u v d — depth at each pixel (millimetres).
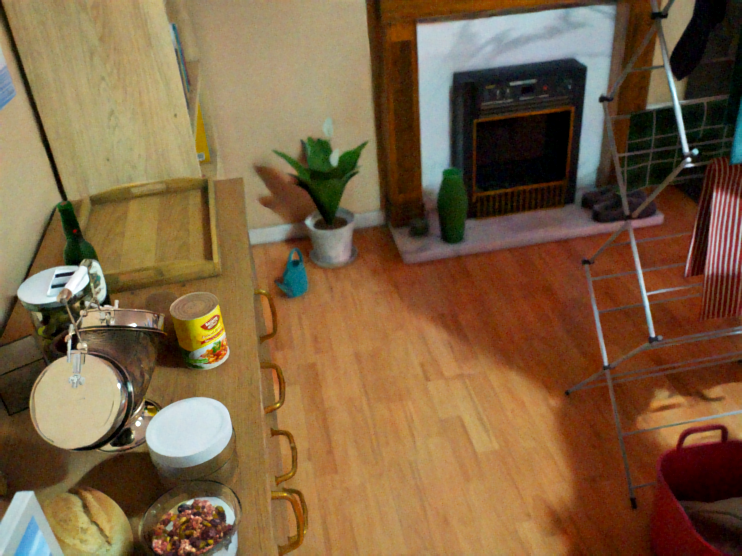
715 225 1416
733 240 1436
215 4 2500
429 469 1901
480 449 1949
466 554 1674
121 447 1005
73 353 914
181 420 901
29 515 669
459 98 2737
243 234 1529
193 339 1115
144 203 1673
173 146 1790
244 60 2618
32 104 1707
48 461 999
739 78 1221
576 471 1862
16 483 969
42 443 1031
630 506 1758
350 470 1917
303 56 2650
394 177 2848
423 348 2339
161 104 1730
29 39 1601
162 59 1676
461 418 2055
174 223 1575
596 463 1880
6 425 1068
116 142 1758
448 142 2919
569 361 2235
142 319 1012
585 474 1852
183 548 788
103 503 835
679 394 2078
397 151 2787
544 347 2302
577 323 2397
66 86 1668
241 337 1216
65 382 907
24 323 1297
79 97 1686
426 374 2228
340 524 1770
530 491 1817
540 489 1820
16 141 1556
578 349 2282
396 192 2885
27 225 1541
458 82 2716
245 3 2516
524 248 2833
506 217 2978
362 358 2317
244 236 1521
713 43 2776
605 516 1738
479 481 1856
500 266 2732
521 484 1838
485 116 2742
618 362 1726
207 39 2556
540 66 2760
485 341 2348
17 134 1569
